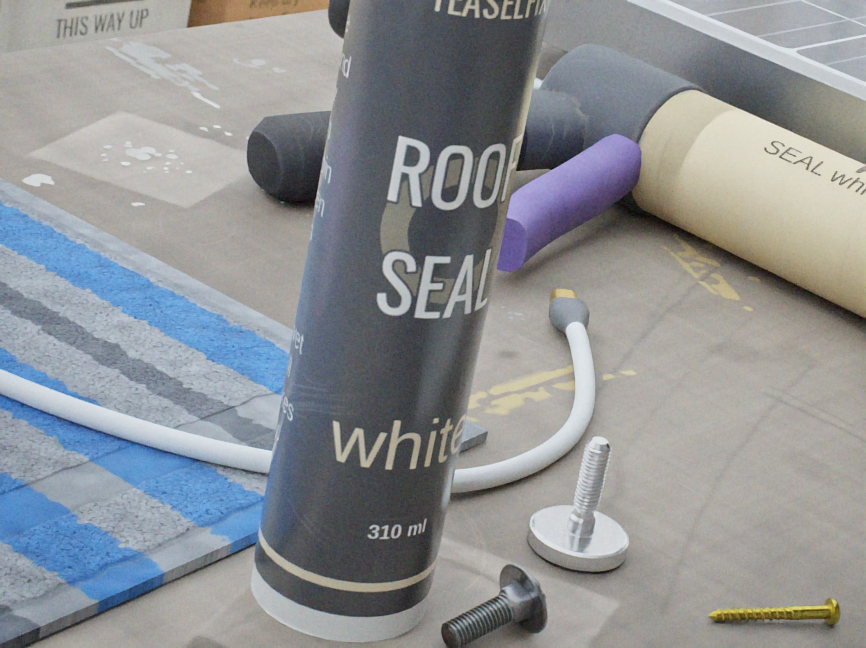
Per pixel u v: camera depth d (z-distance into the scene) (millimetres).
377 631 624
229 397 731
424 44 567
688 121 930
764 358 851
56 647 594
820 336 880
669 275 908
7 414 693
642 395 801
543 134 941
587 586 674
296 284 832
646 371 820
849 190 886
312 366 603
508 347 817
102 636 603
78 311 767
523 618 639
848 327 894
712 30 1015
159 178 900
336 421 602
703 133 924
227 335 772
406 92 571
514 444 749
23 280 781
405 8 566
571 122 947
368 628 622
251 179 917
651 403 797
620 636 652
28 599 604
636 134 935
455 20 565
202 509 663
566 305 832
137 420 690
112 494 661
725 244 922
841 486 766
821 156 905
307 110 1004
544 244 879
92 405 694
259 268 839
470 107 574
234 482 681
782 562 710
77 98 964
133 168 905
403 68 570
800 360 855
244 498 674
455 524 693
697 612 672
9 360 725
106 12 3068
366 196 583
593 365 816
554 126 944
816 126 980
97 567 624
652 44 1030
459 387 609
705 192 916
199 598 628
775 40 1027
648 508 726
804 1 1099
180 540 645
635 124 936
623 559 689
